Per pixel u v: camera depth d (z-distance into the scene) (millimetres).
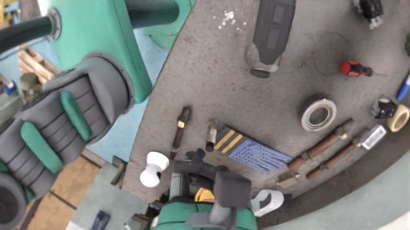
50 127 153
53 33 222
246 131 327
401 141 230
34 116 129
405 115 215
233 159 390
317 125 271
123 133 1730
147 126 354
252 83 260
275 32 143
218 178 86
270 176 426
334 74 224
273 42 149
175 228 95
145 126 355
